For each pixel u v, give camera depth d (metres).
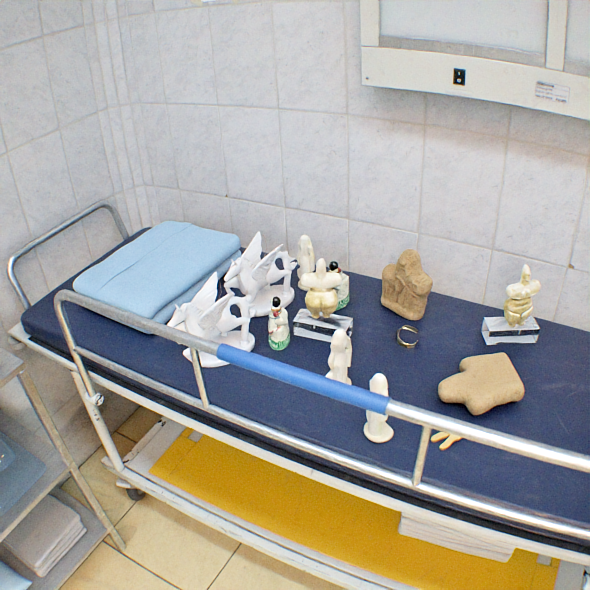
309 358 1.106
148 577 1.448
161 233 1.447
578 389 0.961
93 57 1.432
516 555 1.179
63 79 1.363
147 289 1.205
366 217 1.392
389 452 0.884
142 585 1.422
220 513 1.384
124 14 1.383
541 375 1.006
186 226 1.468
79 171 1.533
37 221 1.435
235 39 1.275
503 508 0.699
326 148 1.335
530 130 1.044
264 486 1.451
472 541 1.171
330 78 1.218
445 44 0.960
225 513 1.383
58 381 1.656
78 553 1.352
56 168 1.446
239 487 1.452
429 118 1.153
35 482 1.187
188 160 1.590
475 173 1.171
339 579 1.205
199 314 1.047
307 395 1.016
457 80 0.990
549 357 1.050
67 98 1.401
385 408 0.686
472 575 1.152
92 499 1.348
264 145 1.424
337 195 1.399
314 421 0.957
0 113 1.206
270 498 1.415
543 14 0.827
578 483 0.772
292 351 1.127
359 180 1.340
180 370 1.094
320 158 1.361
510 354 1.068
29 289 1.467
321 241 1.512
